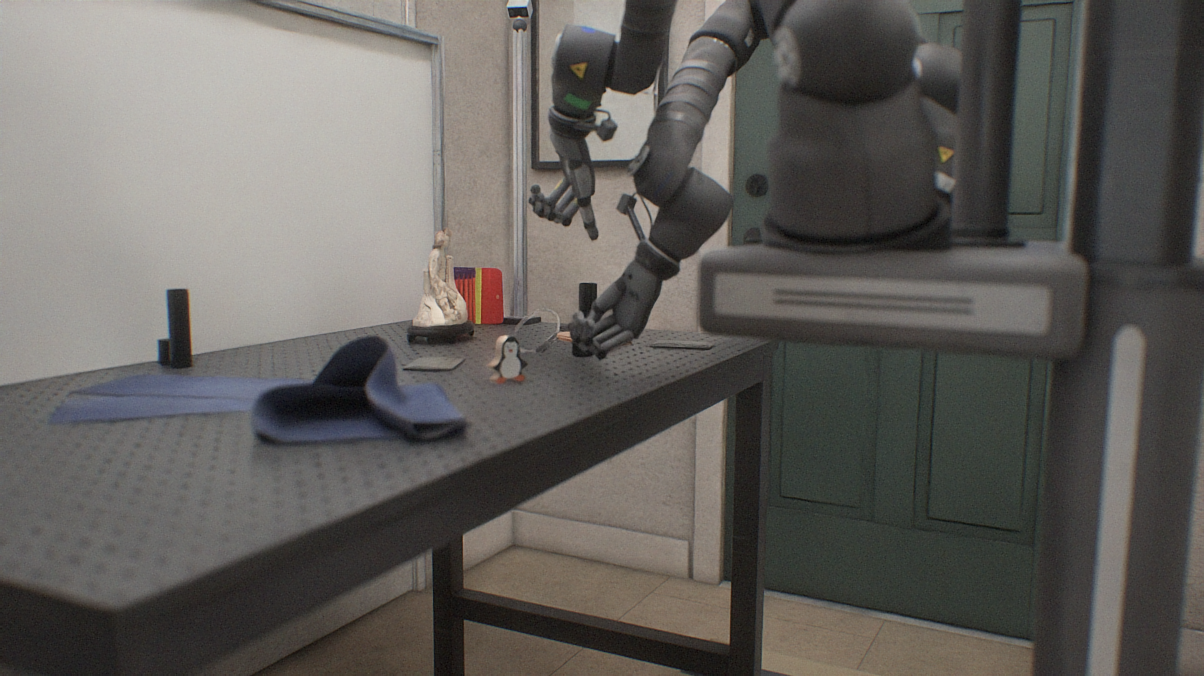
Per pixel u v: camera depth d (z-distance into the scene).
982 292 0.765
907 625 2.466
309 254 1.706
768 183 2.536
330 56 1.719
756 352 1.620
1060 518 0.852
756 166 2.546
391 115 1.878
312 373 1.335
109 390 1.189
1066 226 0.883
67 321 1.307
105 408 1.084
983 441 2.365
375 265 1.866
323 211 1.729
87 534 0.677
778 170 0.845
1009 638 2.386
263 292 1.616
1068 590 0.851
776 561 2.650
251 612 0.662
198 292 1.497
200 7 1.465
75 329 1.318
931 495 2.439
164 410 1.076
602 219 2.770
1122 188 0.808
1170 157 0.790
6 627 0.622
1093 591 0.841
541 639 2.372
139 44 1.376
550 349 1.577
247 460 0.877
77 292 1.317
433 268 1.649
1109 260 0.818
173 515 0.720
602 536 2.879
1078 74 0.864
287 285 1.664
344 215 1.779
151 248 1.417
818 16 0.778
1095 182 0.819
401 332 1.777
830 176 0.806
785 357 2.574
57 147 1.278
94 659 0.585
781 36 0.808
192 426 1.010
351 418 1.037
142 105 1.387
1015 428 2.328
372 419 1.034
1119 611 0.833
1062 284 0.739
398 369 1.373
